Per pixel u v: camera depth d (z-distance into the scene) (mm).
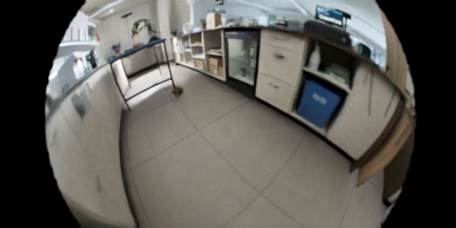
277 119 1213
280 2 3503
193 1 1916
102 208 165
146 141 991
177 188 681
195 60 2251
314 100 855
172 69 2806
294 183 685
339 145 745
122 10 1442
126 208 369
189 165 833
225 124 1173
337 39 408
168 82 2092
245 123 1178
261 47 981
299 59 767
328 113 785
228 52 1422
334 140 782
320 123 895
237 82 1552
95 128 460
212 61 1795
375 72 269
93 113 474
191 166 827
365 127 474
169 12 2928
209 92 1672
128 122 1210
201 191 681
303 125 1085
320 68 804
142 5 1930
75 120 216
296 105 1212
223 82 1856
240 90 1569
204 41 1633
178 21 3252
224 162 860
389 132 209
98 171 315
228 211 577
